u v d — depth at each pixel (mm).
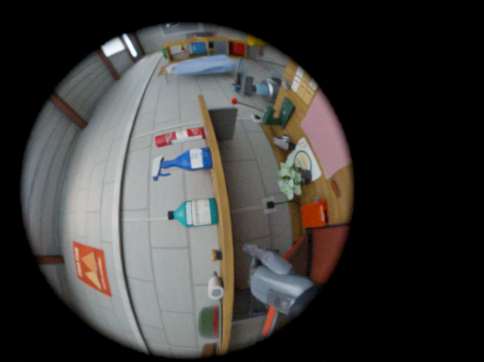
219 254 349
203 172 685
